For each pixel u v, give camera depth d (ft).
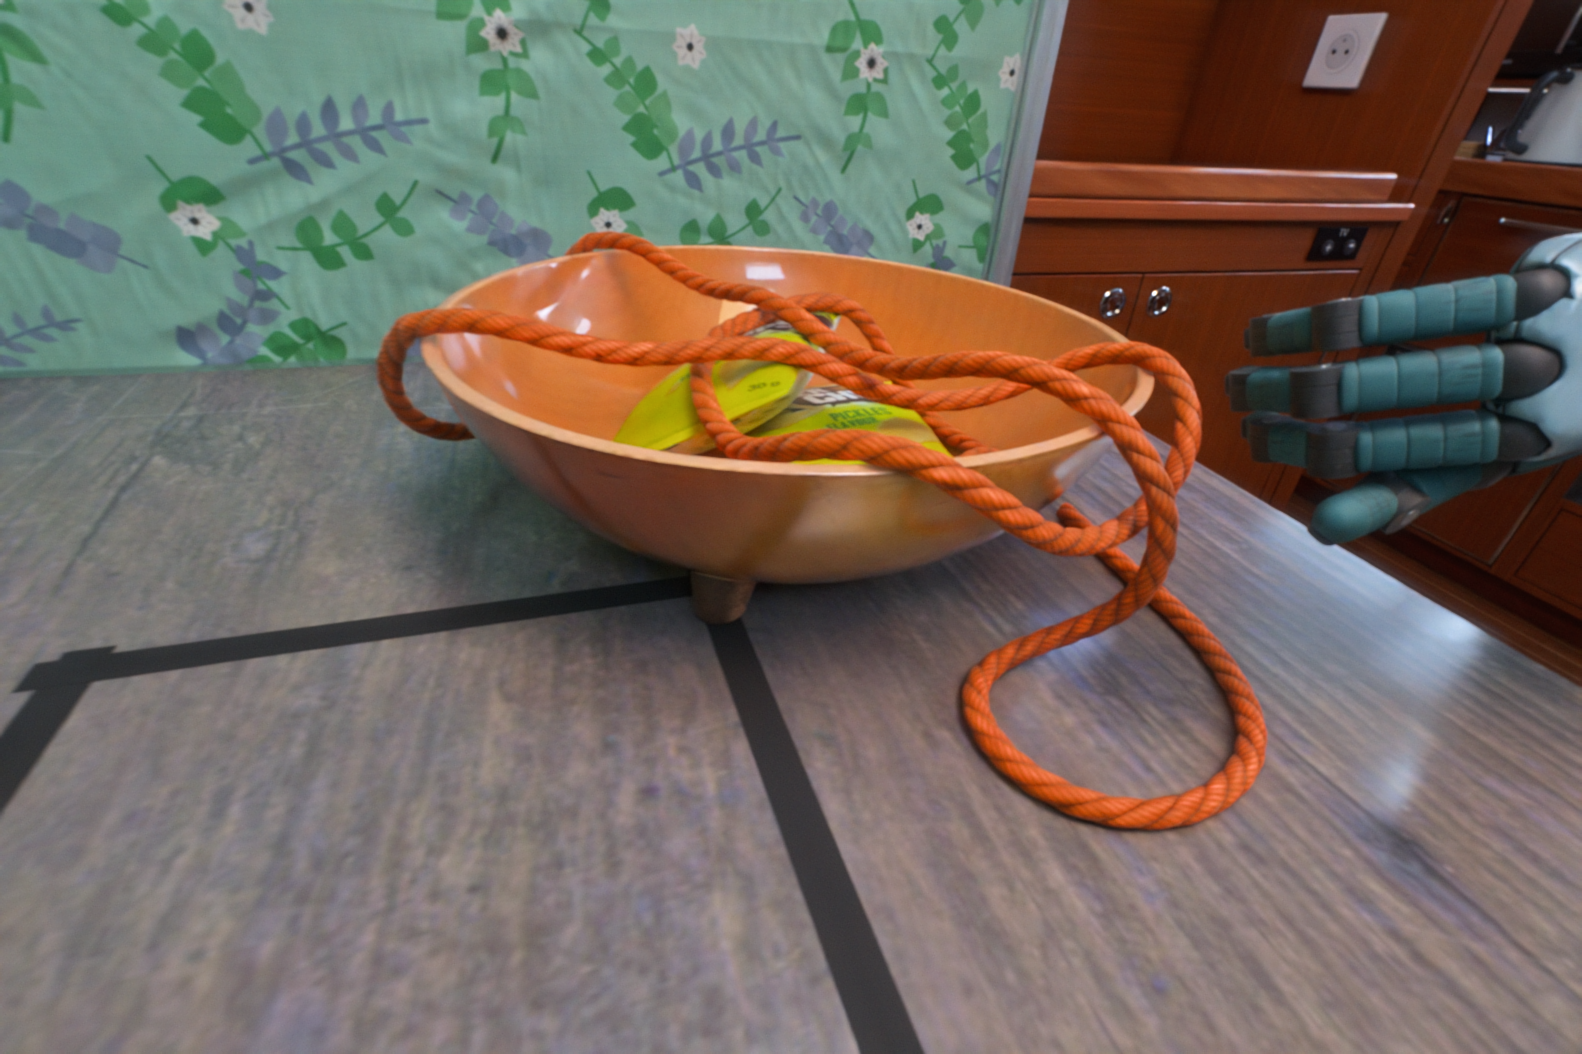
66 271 1.561
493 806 0.789
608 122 1.724
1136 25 3.758
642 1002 0.634
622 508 0.820
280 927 0.669
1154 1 3.726
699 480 0.745
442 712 0.895
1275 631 1.137
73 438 1.415
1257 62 3.673
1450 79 2.954
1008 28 1.894
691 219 1.893
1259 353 0.753
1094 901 0.740
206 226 1.592
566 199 1.779
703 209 1.889
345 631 1.004
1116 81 3.875
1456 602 6.112
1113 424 0.833
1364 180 2.987
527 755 0.849
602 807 0.797
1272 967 0.695
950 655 1.043
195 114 1.496
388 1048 0.595
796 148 1.883
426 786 0.805
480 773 0.824
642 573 1.162
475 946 0.665
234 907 0.682
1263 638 1.120
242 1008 0.614
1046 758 0.894
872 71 1.846
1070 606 1.159
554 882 0.721
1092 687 1.005
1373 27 3.156
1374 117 3.215
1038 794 0.826
